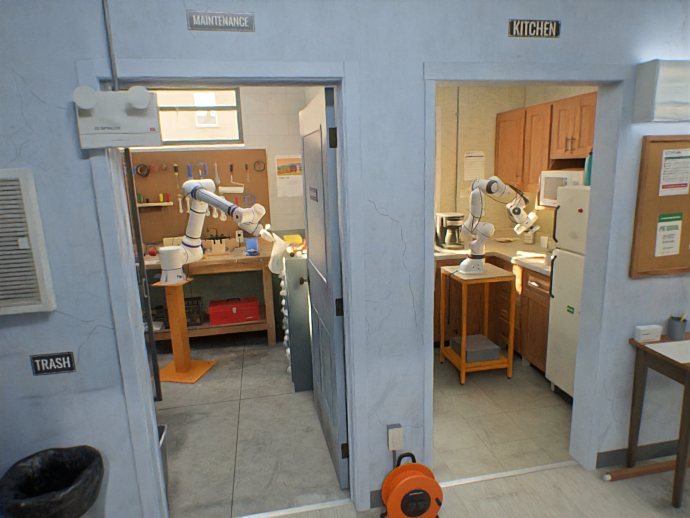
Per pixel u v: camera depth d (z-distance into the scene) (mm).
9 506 1582
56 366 1849
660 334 2332
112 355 1885
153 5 1661
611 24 2015
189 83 1791
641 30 2048
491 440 2800
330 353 2363
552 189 3609
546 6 1943
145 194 4456
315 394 3145
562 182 3613
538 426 2929
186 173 4490
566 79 2012
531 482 2425
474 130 4375
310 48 1794
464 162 4420
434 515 2122
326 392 2631
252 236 4739
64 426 1906
